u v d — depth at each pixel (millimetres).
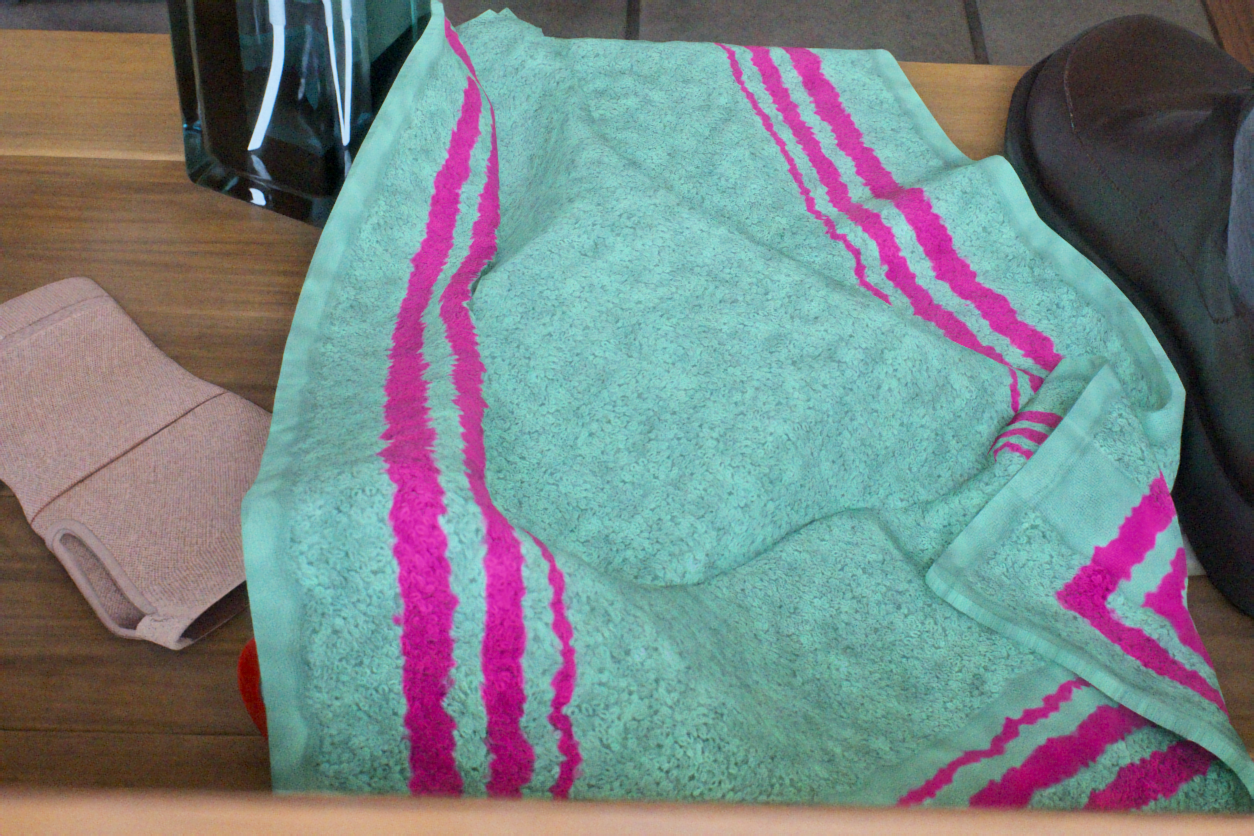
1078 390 648
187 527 601
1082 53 759
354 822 177
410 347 608
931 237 732
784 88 821
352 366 605
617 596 472
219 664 581
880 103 818
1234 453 600
